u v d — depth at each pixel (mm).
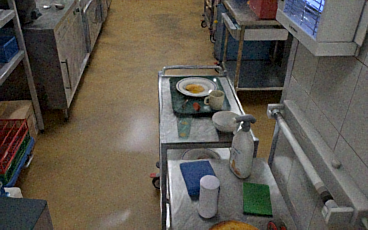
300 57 1134
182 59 4574
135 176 2607
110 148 2892
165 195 1605
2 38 2739
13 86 2966
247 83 3570
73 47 3403
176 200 1234
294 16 958
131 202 2385
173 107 1717
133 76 4087
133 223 2232
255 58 4134
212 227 1086
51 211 2301
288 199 1263
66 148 2877
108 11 6394
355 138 835
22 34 2611
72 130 3101
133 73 4158
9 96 3013
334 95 926
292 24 924
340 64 894
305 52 1096
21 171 2625
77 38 3697
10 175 2314
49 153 2816
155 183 2465
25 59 2686
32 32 2733
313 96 1047
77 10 3537
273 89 3523
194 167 1355
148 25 5767
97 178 2579
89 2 4298
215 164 1409
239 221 1114
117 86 3855
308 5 985
